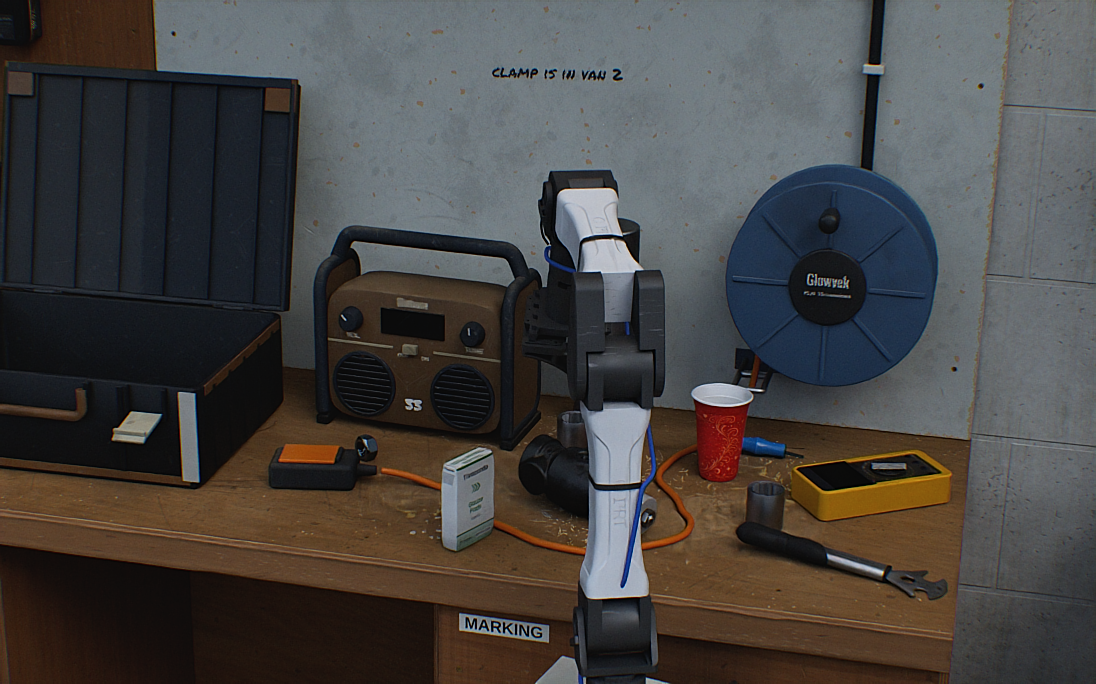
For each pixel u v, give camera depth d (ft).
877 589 6.922
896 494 7.555
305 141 8.655
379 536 7.279
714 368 8.508
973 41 7.760
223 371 7.758
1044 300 8.097
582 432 8.009
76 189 8.614
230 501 7.566
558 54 8.221
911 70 7.861
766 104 8.061
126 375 8.699
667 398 8.613
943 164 7.953
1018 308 8.137
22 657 7.942
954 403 8.278
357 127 8.568
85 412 7.616
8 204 8.717
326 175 8.683
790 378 8.432
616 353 5.967
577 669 6.705
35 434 7.745
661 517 7.492
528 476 7.480
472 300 7.996
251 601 9.566
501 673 7.160
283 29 8.505
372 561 7.069
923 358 8.248
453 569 7.017
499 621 7.087
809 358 7.913
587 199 6.412
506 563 7.073
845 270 7.732
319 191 8.718
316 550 7.154
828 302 7.794
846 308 7.782
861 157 7.978
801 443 8.259
